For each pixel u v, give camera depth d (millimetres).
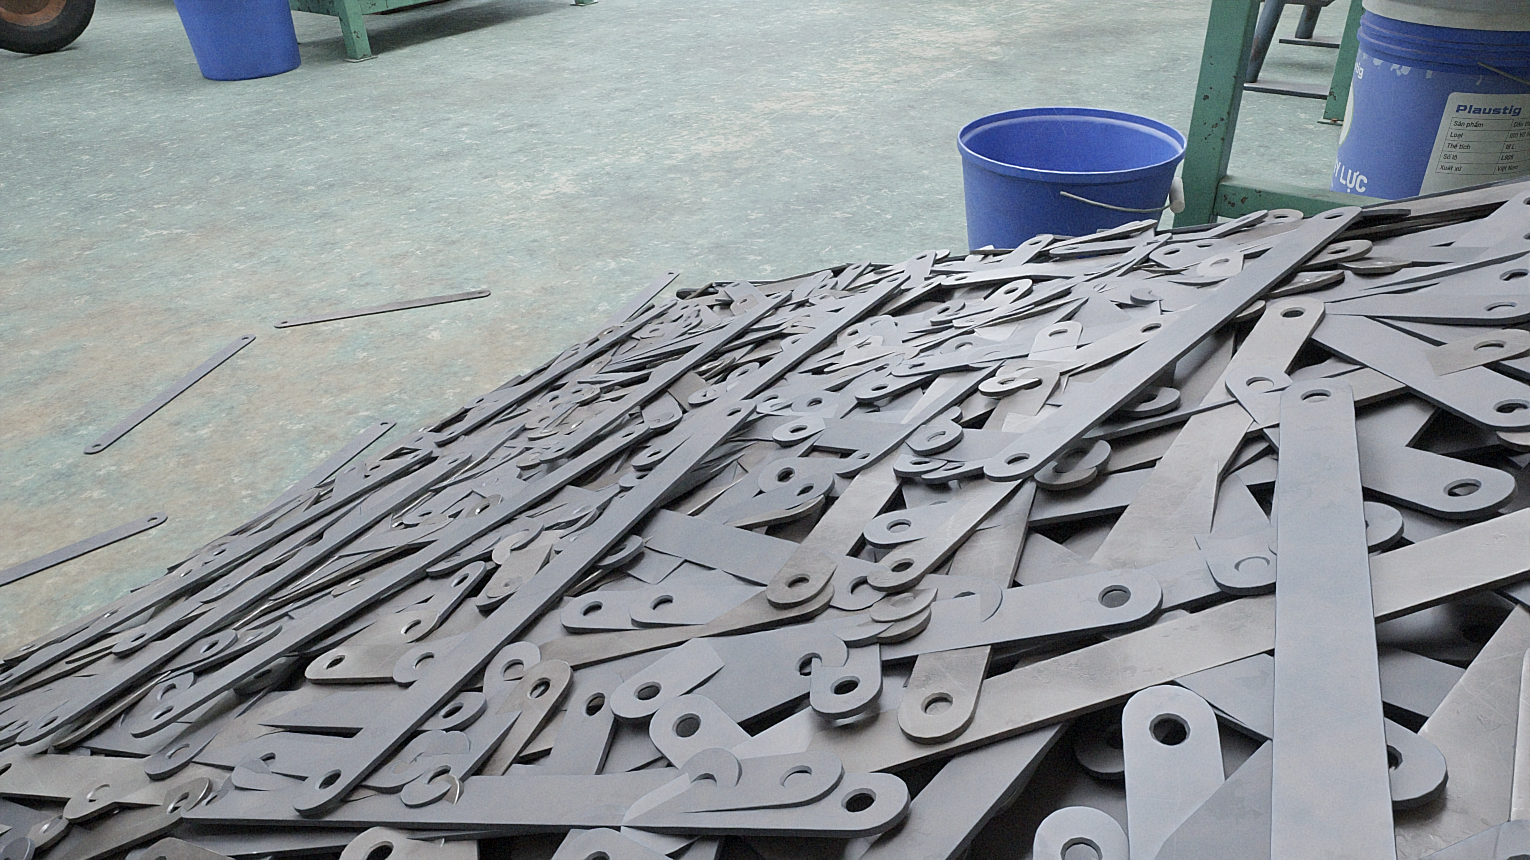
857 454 517
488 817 355
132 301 1659
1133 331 528
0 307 1660
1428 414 387
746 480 542
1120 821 302
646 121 2410
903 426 524
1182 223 1487
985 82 2581
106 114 2665
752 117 2402
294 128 2481
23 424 1342
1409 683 285
